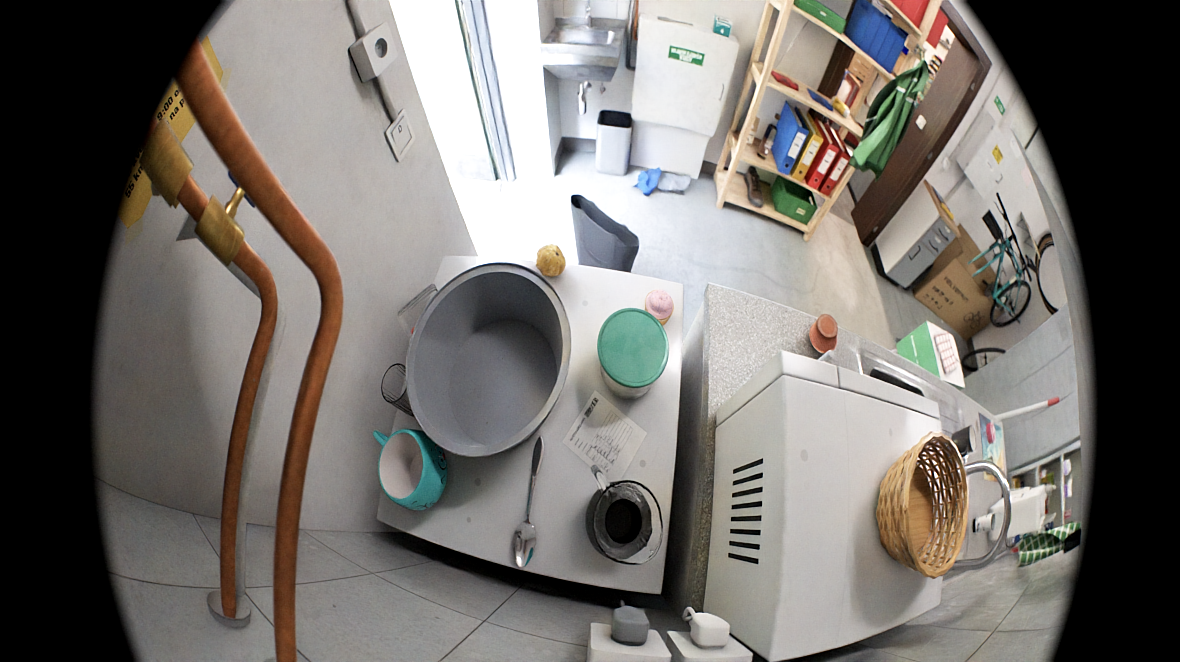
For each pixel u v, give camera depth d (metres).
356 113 0.339
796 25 0.768
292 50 0.133
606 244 1.289
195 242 0.114
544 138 1.574
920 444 0.245
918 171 1.014
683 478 0.712
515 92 1.296
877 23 0.382
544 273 0.624
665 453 0.578
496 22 0.913
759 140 1.496
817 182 1.362
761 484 0.371
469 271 0.531
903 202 1.300
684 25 0.973
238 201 0.089
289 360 0.348
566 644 0.360
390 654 0.207
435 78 1.166
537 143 1.609
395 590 0.357
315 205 0.330
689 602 0.523
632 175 1.867
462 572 0.577
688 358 0.802
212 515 0.185
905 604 0.264
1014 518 0.325
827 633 0.267
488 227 1.745
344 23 0.195
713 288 0.665
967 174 0.636
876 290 1.732
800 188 1.654
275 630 0.096
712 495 0.560
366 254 0.499
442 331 0.556
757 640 0.302
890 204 1.393
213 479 0.193
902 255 1.449
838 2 0.499
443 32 0.896
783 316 0.654
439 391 0.561
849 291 1.705
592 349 0.625
